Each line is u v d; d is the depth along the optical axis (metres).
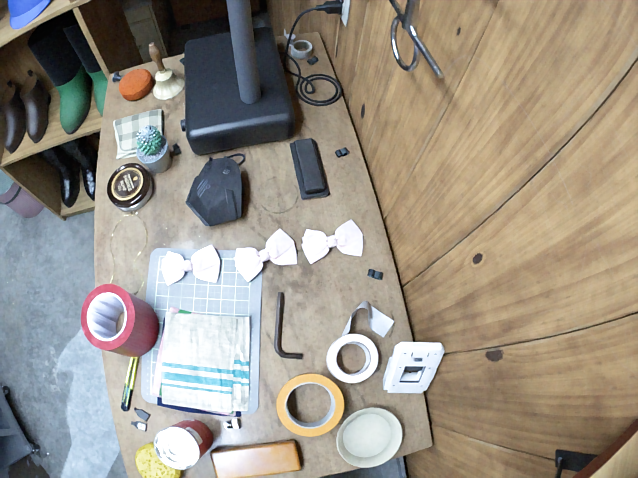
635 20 0.098
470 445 0.439
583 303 0.222
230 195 0.677
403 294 0.702
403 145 0.570
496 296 0.367
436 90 0.417
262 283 0.677
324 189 0.728
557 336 0.261
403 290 0.699
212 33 2.128
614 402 0.168
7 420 1.141
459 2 0.300
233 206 0.682
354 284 0.678
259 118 0.700
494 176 0.338
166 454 0.471
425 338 0.610
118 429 0.571
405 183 0.604
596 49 0.152
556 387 0.254
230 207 0.681
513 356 0.336
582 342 0.222
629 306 0.165
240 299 0.663
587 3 0.138
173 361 0.609
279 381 0.617
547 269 0.271
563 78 0.200
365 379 0.619
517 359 0.328
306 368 0.626
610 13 0.120
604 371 0.188
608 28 0.130
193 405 0.585
